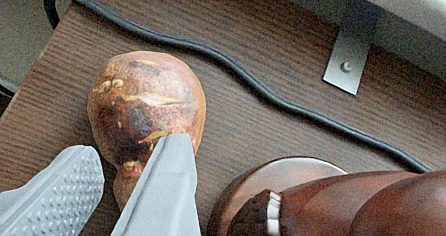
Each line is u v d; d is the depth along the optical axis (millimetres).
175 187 111
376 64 271
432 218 89
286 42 258
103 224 206
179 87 184
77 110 217
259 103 243
